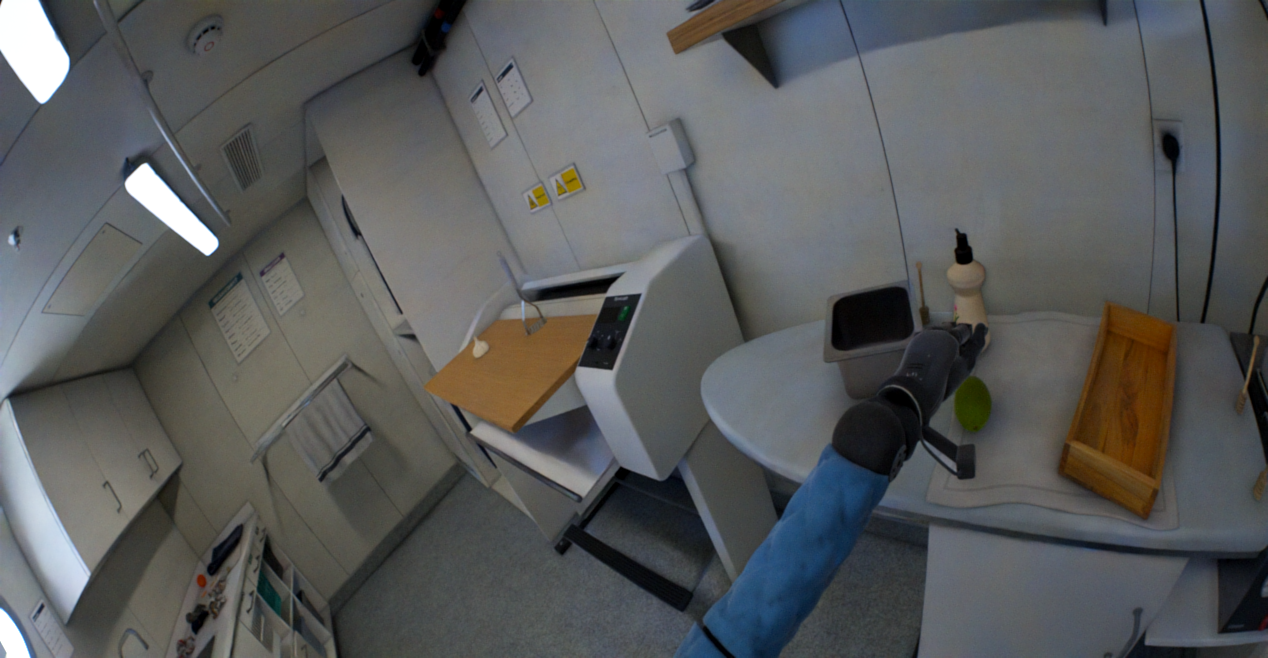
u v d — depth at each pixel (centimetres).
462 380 137.9
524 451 139.0
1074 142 44.1
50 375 51.7
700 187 111.7
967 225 69.0
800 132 84.9
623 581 176.5
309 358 237.7
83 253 50.3
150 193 67.0
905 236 80.6
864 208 84.2
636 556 184.5
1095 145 40.8
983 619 51.5
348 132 141.6
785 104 83.4
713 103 94.8
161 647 90.5
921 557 119.0
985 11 45.2
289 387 228.3
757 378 83.9
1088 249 50.2
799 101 80.9
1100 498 29.3
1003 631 49.0
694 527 182.4
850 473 32.9
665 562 174.7
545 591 190.6
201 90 65.7
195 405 179.9
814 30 69.7
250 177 137.8
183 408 173.2
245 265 202.7
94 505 65.9
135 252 84.5
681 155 104.0
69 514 47.1
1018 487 38.8
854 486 32.3
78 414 71.5
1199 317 30.7
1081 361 42.7
